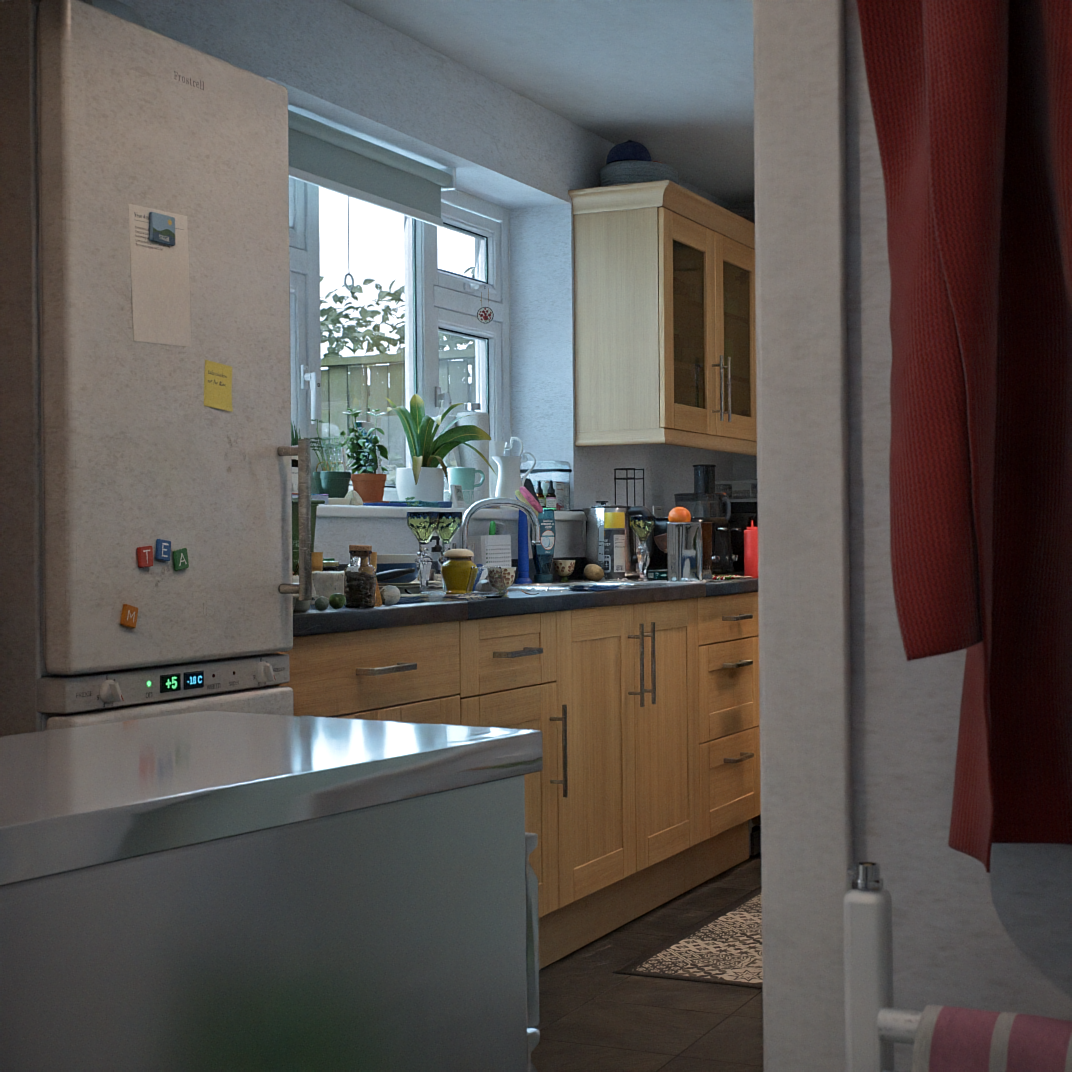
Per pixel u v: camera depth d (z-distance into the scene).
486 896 1.657
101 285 2.636
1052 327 1.175
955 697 1.244
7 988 1.184
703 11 4.630
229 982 1.364
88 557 2.603
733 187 6.944
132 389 2.700
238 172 2.962
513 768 1.696
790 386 1.281
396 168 4.981
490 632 3.912
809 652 1.275
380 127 4.730
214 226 2.898
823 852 1.271
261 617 3.010
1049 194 1.158
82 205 2.599
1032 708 1.214
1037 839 1.217
